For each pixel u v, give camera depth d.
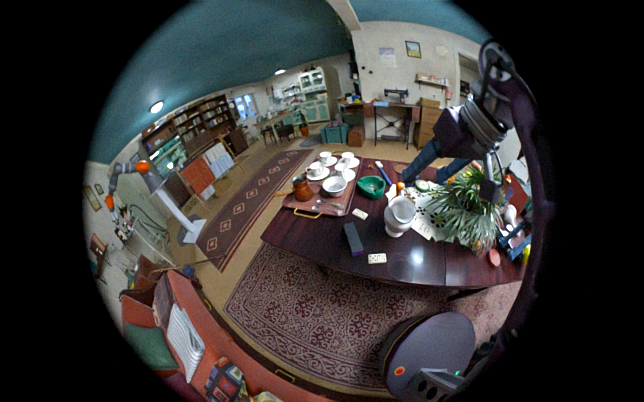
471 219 0.202
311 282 0.829
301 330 0.589
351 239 0.352
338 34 1.233
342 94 3.597
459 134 0.075
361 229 0.396
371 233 0.378
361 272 0.304
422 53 0.796
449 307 0.423
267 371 0.268
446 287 0.207
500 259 0.136
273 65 2.462
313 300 0.733
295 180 0.523
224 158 1.934
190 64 0.590
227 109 2.992
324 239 0.398
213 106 2.474
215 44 0.541
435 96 1.240
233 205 1.680
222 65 1.227
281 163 2.282
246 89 3.381
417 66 1.032
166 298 0.306
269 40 1.070
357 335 0.517
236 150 3.549
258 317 0.661
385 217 0.327
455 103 1.088
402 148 1.955
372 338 0.480
